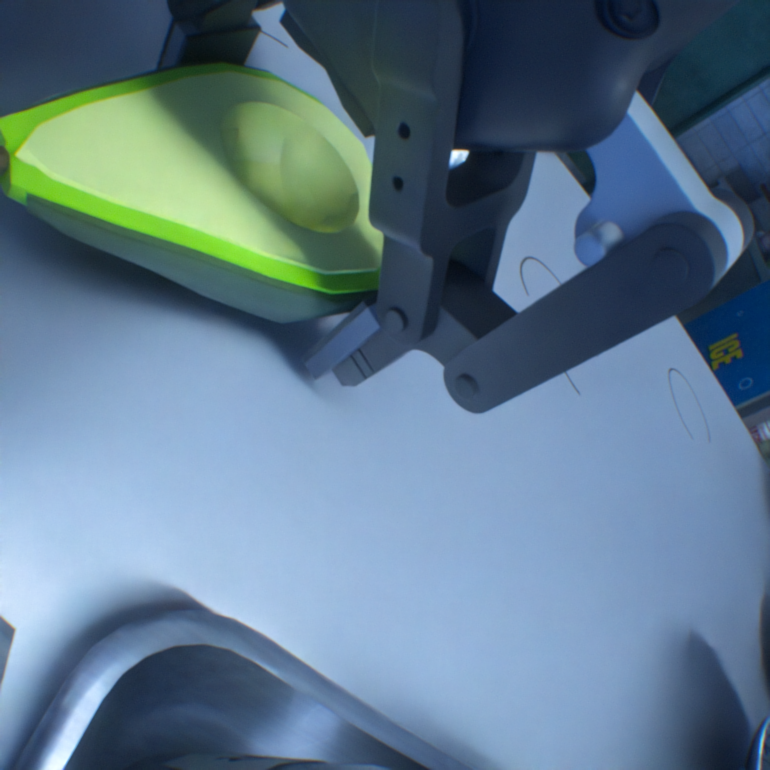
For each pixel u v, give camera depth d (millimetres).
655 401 355
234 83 137
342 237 140
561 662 188
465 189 109
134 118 109
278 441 148
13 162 88
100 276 132
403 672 144
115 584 107
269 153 153
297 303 128
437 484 182
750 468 481
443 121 86
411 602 156
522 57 77
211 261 111
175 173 111
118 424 121
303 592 135
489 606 176
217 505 130
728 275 2114
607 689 200
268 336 160
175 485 125
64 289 124
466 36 79
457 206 103
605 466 268
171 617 91
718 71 2500
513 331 101
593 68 71
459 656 159
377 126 93
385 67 84
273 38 229
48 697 89
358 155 161
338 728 104
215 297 126
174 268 112
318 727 103
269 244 121
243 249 117
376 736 105
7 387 107
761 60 2384
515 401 235
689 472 351
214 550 125
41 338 116
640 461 300
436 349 124
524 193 118
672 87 2638
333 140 155
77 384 118
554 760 167
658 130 80
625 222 85
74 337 121
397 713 137
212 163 120
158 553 116
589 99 74
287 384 158
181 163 113
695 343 1872
